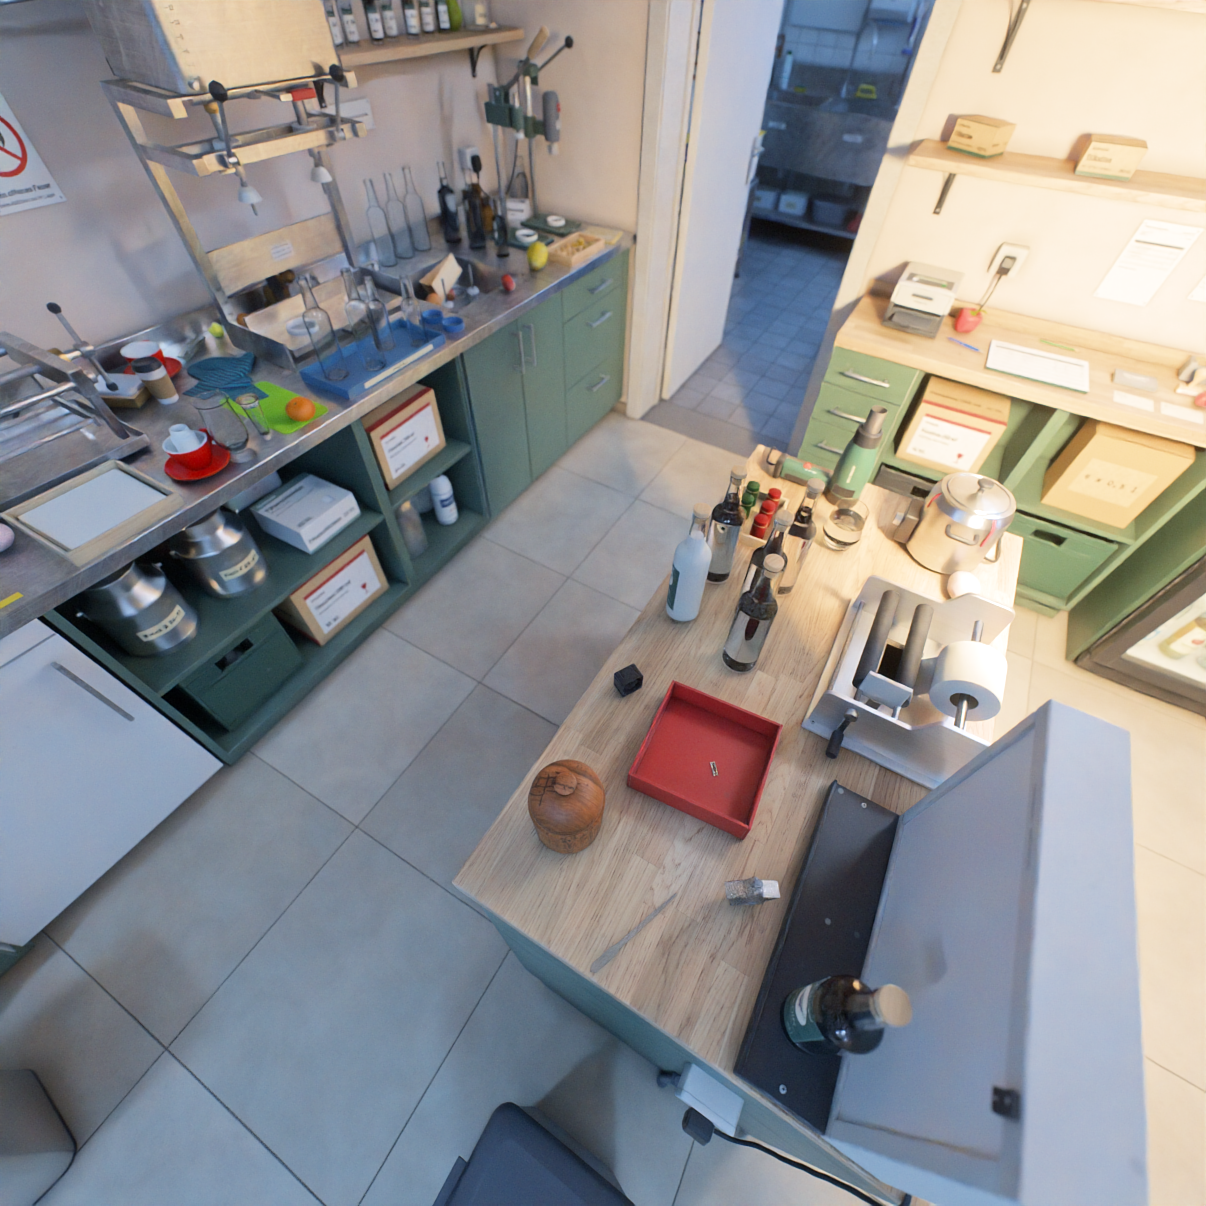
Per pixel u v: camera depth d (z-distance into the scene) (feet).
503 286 6.639
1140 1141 1.251
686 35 6.790
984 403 6.757
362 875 5.370
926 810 2.627
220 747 5.541
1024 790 1.874
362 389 5.204
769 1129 2.976
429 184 7.436
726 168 8.918
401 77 6.575
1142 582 6.448
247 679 5.684
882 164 6.260
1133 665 6.664
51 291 4.780
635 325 9.058
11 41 4.089
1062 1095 1.291
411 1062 4.536
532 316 6.946
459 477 7.649
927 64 5.623
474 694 6.646
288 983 4.825
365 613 6.827
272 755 6.071
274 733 6.229
